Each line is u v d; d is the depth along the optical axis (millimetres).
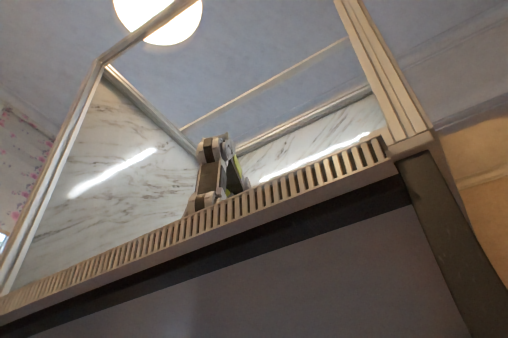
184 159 1878
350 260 644
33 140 2772
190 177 1858
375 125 1565
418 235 588
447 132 2240
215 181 849
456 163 3381
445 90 2286
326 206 479
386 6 2312
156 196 1567
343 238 591
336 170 452
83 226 1192
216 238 532
